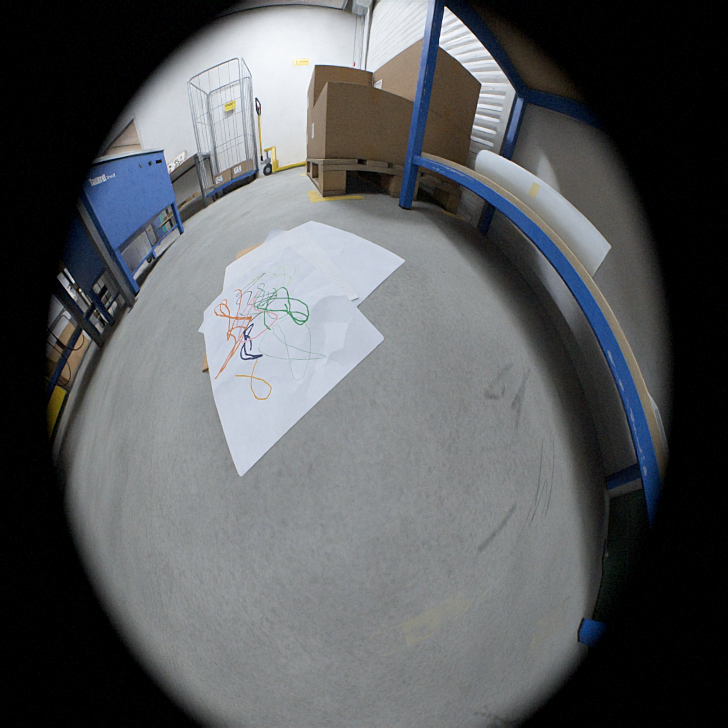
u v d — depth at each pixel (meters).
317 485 0.142
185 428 0.136
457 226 0.565
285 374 0.184
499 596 0.076
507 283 0.399
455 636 0.064
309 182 0.760
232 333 0.197
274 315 0.214
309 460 0.151
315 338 0.205
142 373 0.146
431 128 0.346
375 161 0.459
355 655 0.062
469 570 0.103
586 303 0.075
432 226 0.469
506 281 0.405
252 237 0.354
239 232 0.389
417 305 0.254
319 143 0.433
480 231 0.663
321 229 0.351
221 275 0.273
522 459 0.157
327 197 0.526
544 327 0.350
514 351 0.248
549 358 0.275
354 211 0.439
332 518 0.130
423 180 0.548
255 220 0.429
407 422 0.175
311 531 0.123
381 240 0.346
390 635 0.075
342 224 0.377
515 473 0.149
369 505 0.138
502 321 0.283
